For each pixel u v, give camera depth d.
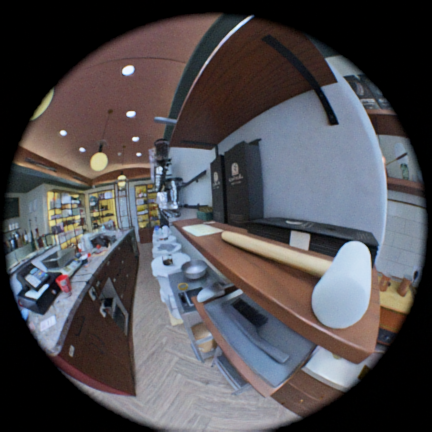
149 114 1.391
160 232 2.547
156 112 1.374
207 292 0.466
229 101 0.222
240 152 0.289
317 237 0.140
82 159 1.783
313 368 0.097
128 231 2.085
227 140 0.459
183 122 0.316
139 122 1.558
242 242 0.175
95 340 0.265
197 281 0.743
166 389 0.283
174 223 0.491
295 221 0.227
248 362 0.154
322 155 0.168
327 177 0.173
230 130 0.393
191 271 0.853
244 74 0.117
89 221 3.317
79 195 2.699
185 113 0.267
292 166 0.246
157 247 1.548
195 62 0.322
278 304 0.074
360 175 0.102
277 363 0.140
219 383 0.409
